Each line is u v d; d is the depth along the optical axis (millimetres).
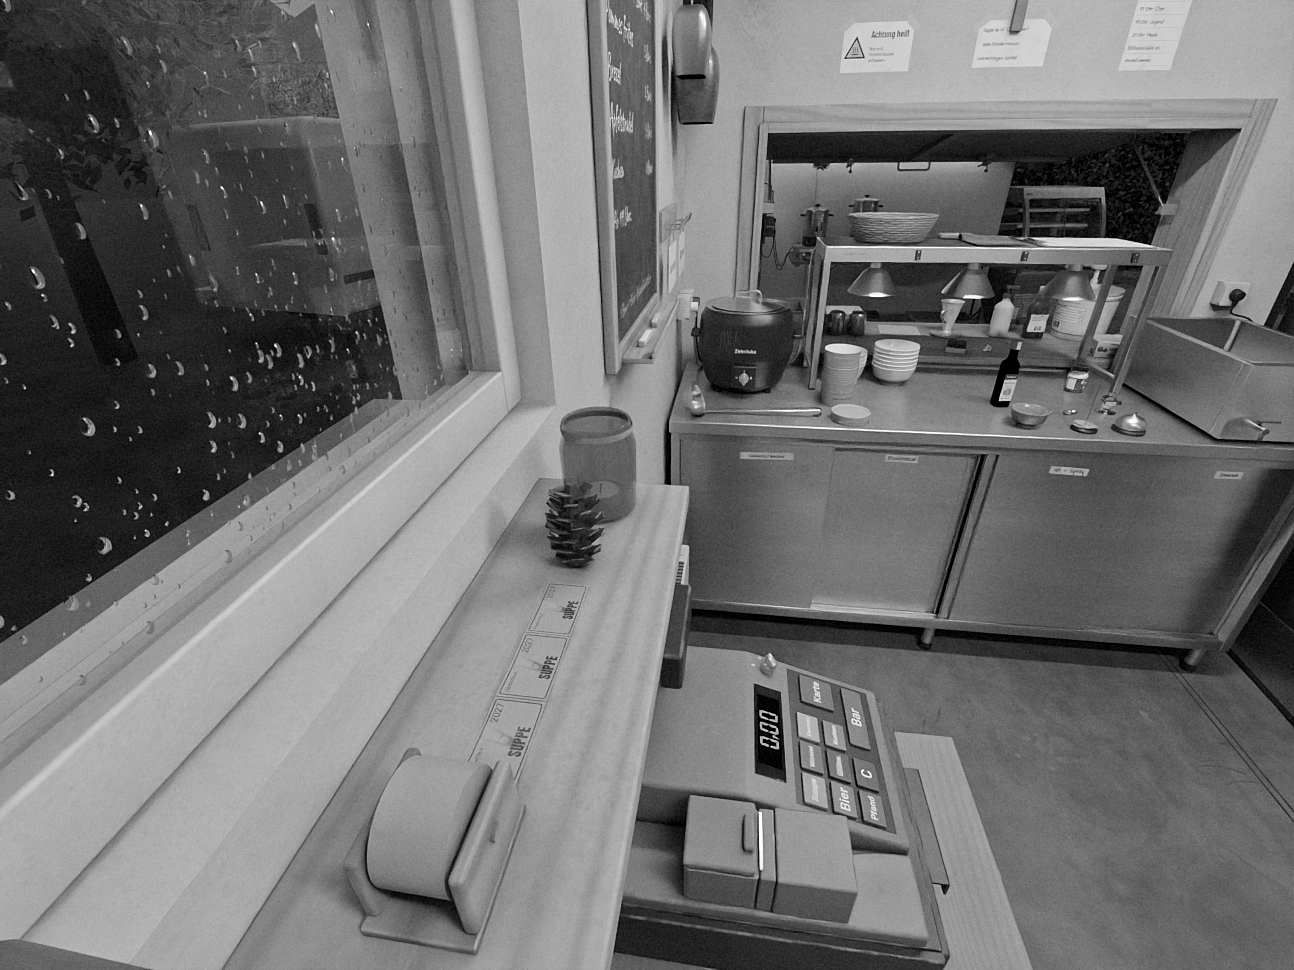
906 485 1878
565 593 475
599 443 525
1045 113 1817
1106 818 1604
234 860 260
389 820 250
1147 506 1792
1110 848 1533
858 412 1790
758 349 1895
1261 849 1516
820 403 1934
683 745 752
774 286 6439
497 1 522
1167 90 1755
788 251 6246
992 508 1843
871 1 1761
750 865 615
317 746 313
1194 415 1707
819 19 1801
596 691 387
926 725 1888
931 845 749
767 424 1788
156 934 224
